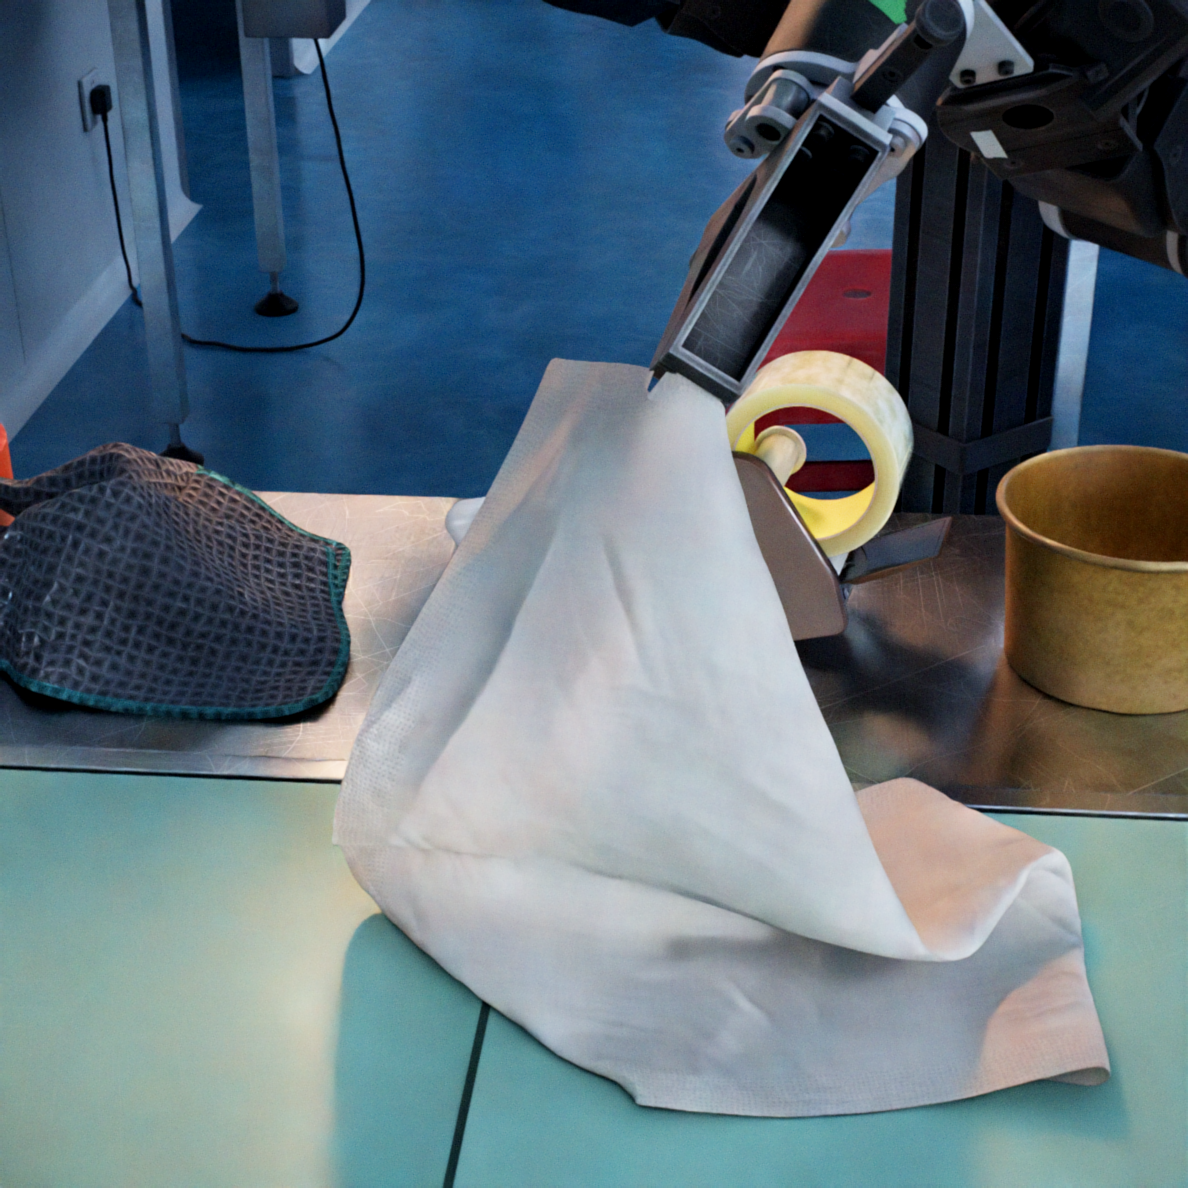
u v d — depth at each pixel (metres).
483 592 0.668
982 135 0.761
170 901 0.752
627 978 0.708
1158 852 0.774
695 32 1.109
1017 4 0.730
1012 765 0.826
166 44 3.800
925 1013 0.691
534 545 0.658
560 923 0.727
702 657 0.637
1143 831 0.786
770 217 0.628
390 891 0.732
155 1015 0.696
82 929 0.738
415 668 0.672
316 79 4.736
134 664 0.876
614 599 0.638
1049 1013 0.677
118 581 0.871
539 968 0.703
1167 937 0.729
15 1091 0.664
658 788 0.653
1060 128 0.752
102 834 0.789
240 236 3.779
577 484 0.648
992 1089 0.653
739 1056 0.675
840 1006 0.695
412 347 3.300
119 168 3.565
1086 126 0.749
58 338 3.282
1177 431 2.995
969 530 1.007
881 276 2.231
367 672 0.893
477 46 4.992
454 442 2.980
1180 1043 0.681
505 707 0.654
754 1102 0.655
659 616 0.635
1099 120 0.733
